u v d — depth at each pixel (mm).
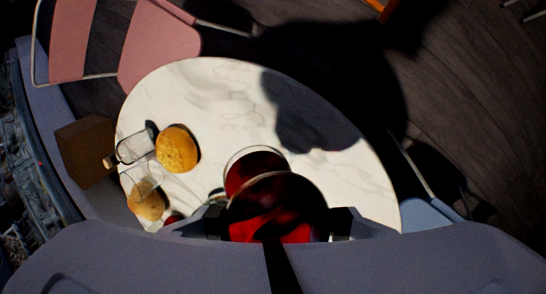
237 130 253
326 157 230
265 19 846
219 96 241
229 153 272
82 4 344
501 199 761
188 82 247
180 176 329
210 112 255
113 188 1864
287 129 231
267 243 68
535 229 674
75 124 1414
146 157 345
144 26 537
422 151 863
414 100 788
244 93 229
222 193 293
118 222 1707
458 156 799
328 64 854
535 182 613
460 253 51
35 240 2024
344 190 240
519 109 562
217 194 295
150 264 52
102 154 1529
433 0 567
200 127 270
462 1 507
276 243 68
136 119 312
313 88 905
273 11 819
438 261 50
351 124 210
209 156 286
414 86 763
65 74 462
